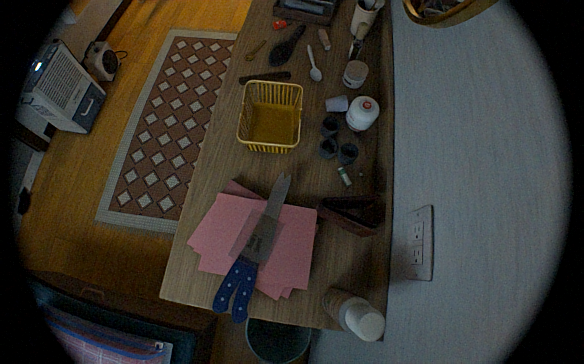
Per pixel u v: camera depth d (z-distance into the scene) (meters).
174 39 1.747
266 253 0.510
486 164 0.270
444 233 0.331
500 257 0.226
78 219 1.298
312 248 0.521
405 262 0.424
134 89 1.592
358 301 0.375
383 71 0.678
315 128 0.646
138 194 1.363
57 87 1.161
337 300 0.412
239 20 1.839
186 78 1.633
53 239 1.250
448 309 0.287
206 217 0.540
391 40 0.674
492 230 0.245
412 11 0.504
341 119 0.659
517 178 0.222
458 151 0.329
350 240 0.558
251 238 0.518
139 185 1.380
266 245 0.514
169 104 1.561
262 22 0.763
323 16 0.740
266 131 0.633
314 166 0.612
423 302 0.345
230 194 0.559
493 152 0.261
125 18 1.819
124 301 0.967
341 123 0.655
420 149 0.442
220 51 1.722
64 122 1.317
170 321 0.831
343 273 0.534
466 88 0.326
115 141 1.463
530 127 0.211
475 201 0.280
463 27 0.341
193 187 0.579
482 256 0.252
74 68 1.245
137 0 1.836
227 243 0.516
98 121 1.503
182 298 0.501
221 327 1.175
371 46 0.753
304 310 0.506
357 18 0.703
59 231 1.267
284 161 0.612
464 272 0.275
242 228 0.527
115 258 1.247
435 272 0.333
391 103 0.601
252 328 1.025
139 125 1.503
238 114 0.648
